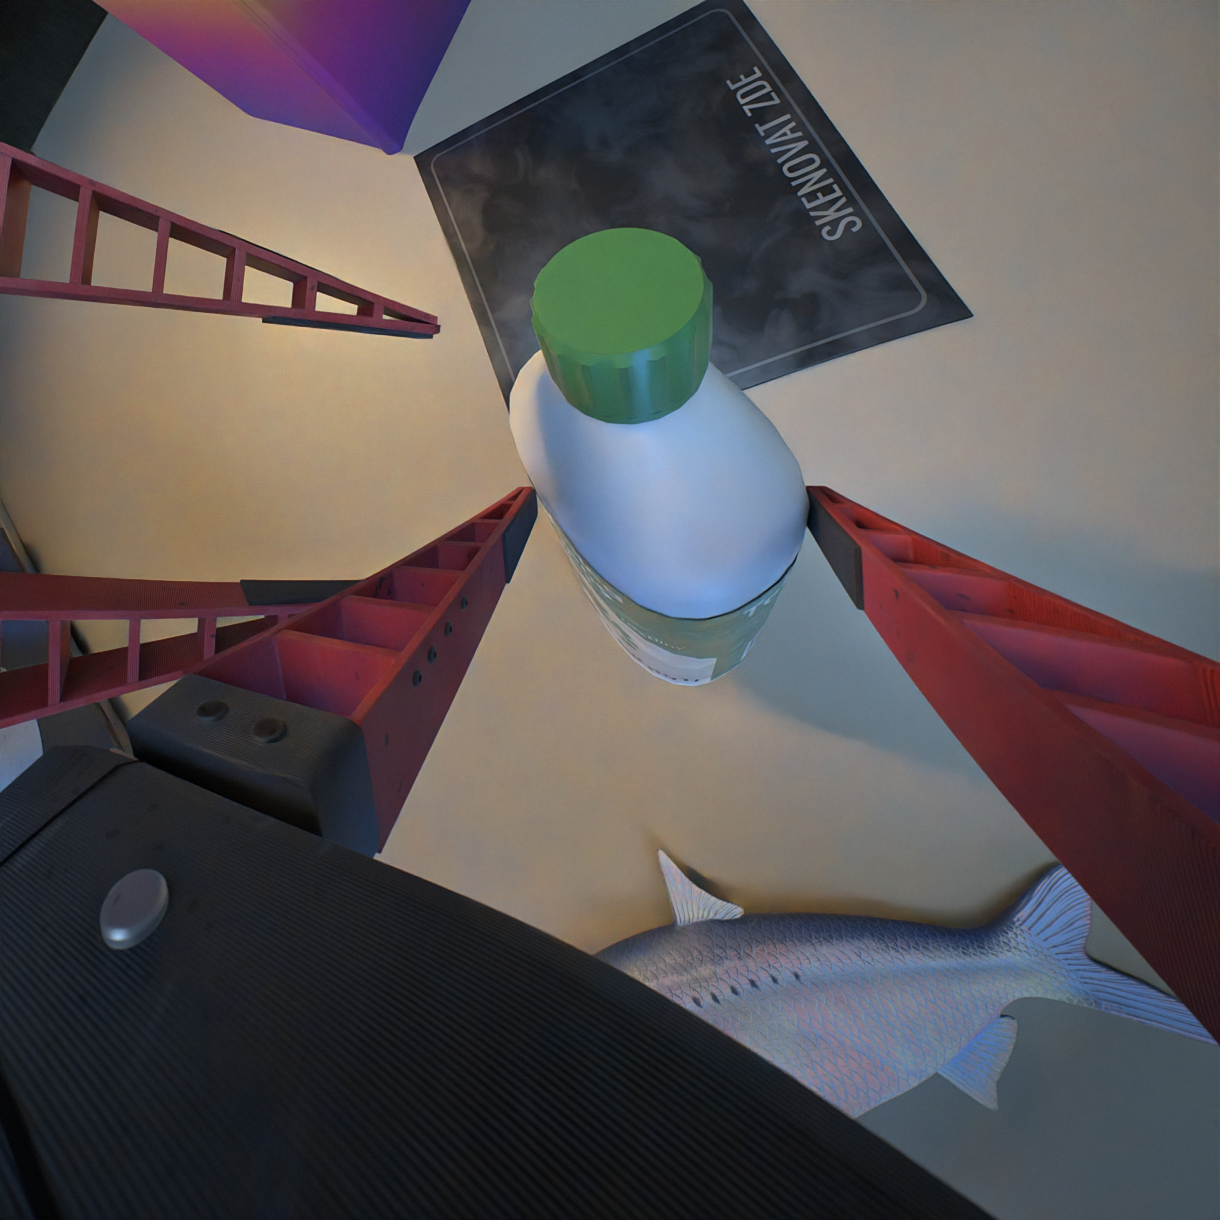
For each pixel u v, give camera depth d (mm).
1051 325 221
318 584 130
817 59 274
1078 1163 202
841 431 249
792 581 251
